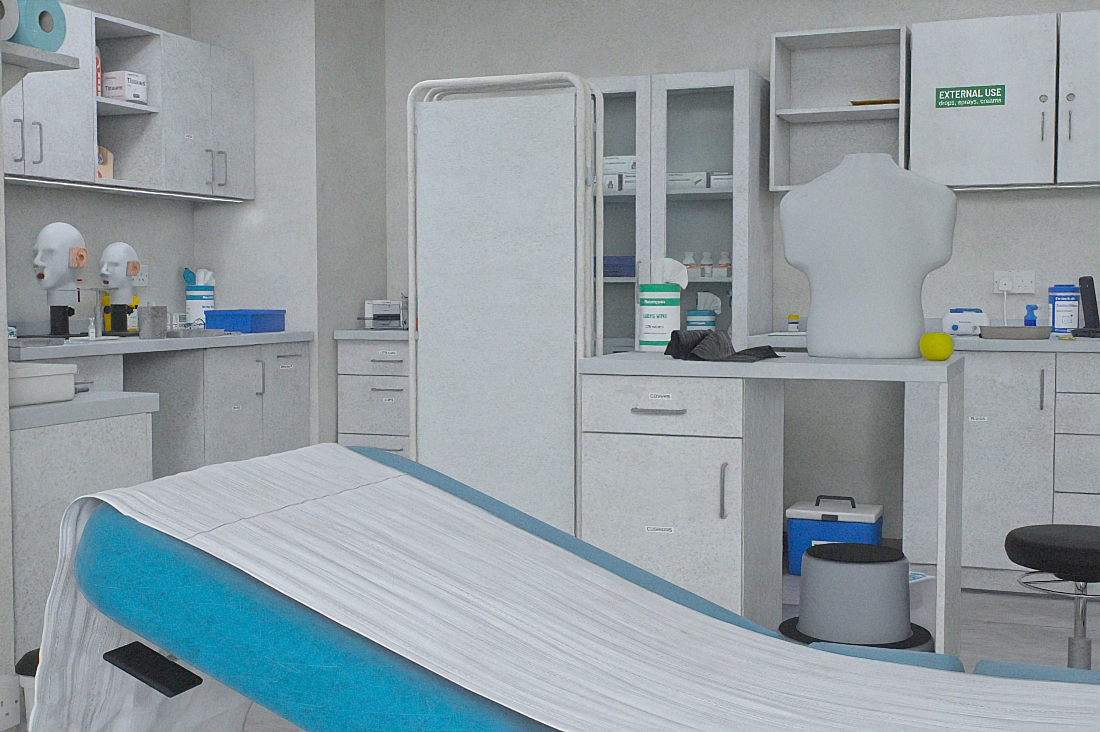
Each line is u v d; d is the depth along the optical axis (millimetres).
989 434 4668
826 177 3454
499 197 3774
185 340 4786
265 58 5626
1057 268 5096
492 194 3782
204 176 5335
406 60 6061
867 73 5300
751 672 1499
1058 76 5060
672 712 1323
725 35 5519
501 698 1256
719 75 5078
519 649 1381
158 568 1329
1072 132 4755
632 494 3401
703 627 1624
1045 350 4564
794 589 4816
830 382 5433
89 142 4711
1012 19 4809
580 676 1359
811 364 3193
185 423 5000
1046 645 4060
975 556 4706
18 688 2383
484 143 3783
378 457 1874
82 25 4667
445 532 1635
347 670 1256
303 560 1409
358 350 5682
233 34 5678
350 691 1248
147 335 4715
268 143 5642
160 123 5084
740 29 5495
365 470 1776
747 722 1336
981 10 5149
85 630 1517
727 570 3320
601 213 3807
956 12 5183
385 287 6144
